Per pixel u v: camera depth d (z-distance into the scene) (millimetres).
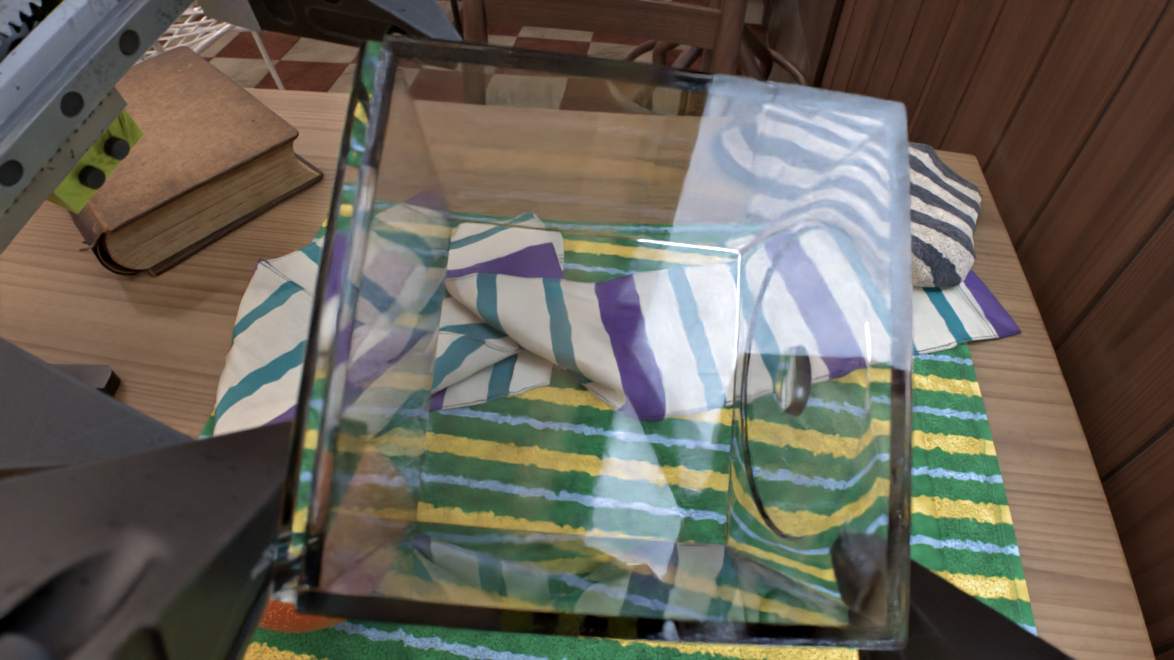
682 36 825
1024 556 296
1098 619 275
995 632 82
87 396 103
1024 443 336
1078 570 290
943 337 375
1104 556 294
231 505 70
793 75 1147
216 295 401
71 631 51
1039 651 79
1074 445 335
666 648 268
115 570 56
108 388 346
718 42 807
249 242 433
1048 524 306
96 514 61
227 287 406
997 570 287
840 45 1193
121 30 136
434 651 266
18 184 126
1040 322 392
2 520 56
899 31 873
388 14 144
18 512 58
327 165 488
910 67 821
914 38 814
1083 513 309
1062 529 304
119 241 387
